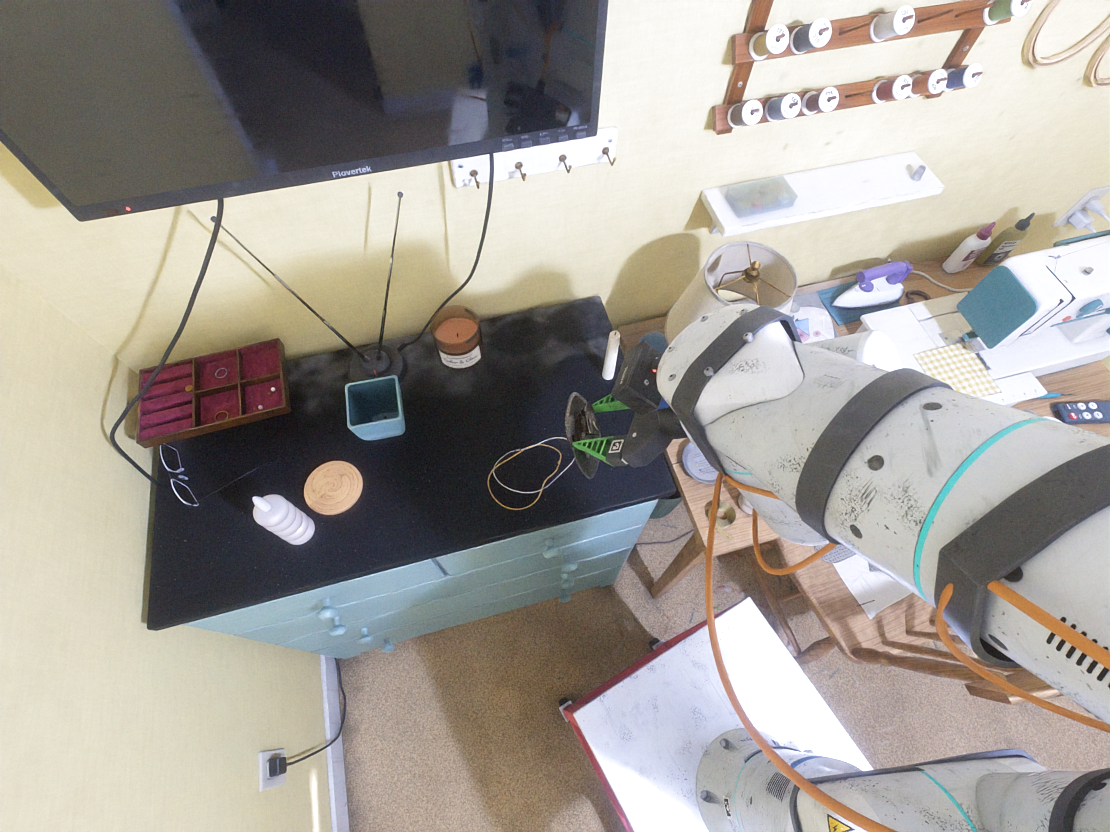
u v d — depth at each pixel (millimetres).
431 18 475
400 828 1408
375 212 830
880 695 1565
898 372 295
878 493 265
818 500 298
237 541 882
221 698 1012
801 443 311
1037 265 955
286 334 1005
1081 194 1308
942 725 1532
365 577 899
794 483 318
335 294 952
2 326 723
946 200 1186
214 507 908
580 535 1035
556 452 962
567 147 805
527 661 1594
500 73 532
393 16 467
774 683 820
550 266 1035
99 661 751
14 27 408
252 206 769
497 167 803
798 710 803
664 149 872
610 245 1029
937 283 1304
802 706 806
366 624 1212
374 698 1545
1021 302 950
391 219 849
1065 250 972
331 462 931
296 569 863
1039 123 1053
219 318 929
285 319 972
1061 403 1141
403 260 927
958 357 1116
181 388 904
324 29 461
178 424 871
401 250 907
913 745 1508
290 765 1209
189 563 865
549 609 1662
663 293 1205
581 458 755
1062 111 1041
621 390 581
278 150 539
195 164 529
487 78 532
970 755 456
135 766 771
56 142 481
